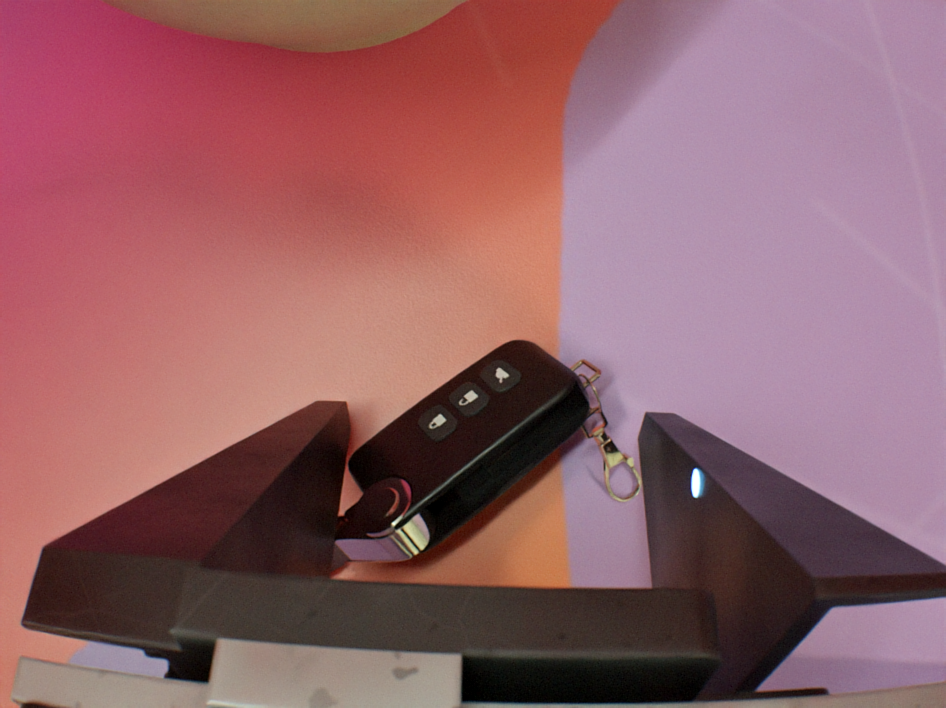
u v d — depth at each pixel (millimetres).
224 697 68
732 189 202
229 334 189
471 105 202
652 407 192
